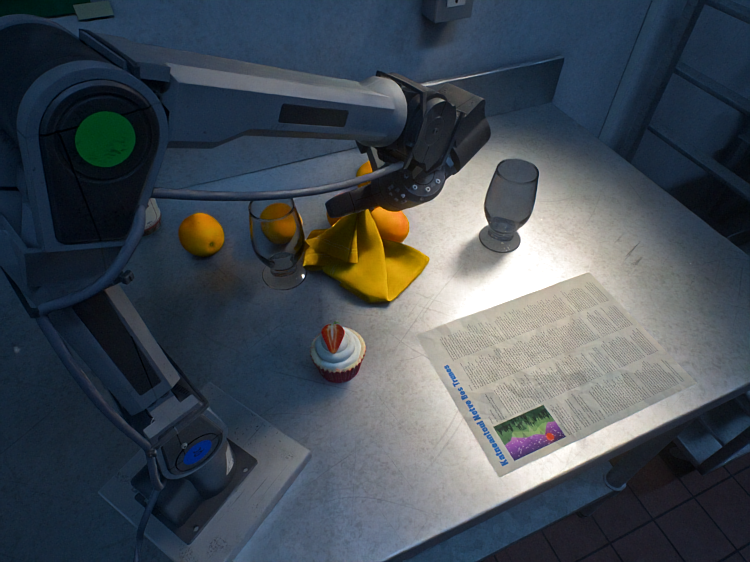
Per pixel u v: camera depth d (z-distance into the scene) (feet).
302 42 2.611
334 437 1.879
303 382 2.034
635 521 4.464
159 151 0.803
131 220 0.827
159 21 2.279
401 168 1.404
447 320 2.254
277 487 1.694
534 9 3.036
